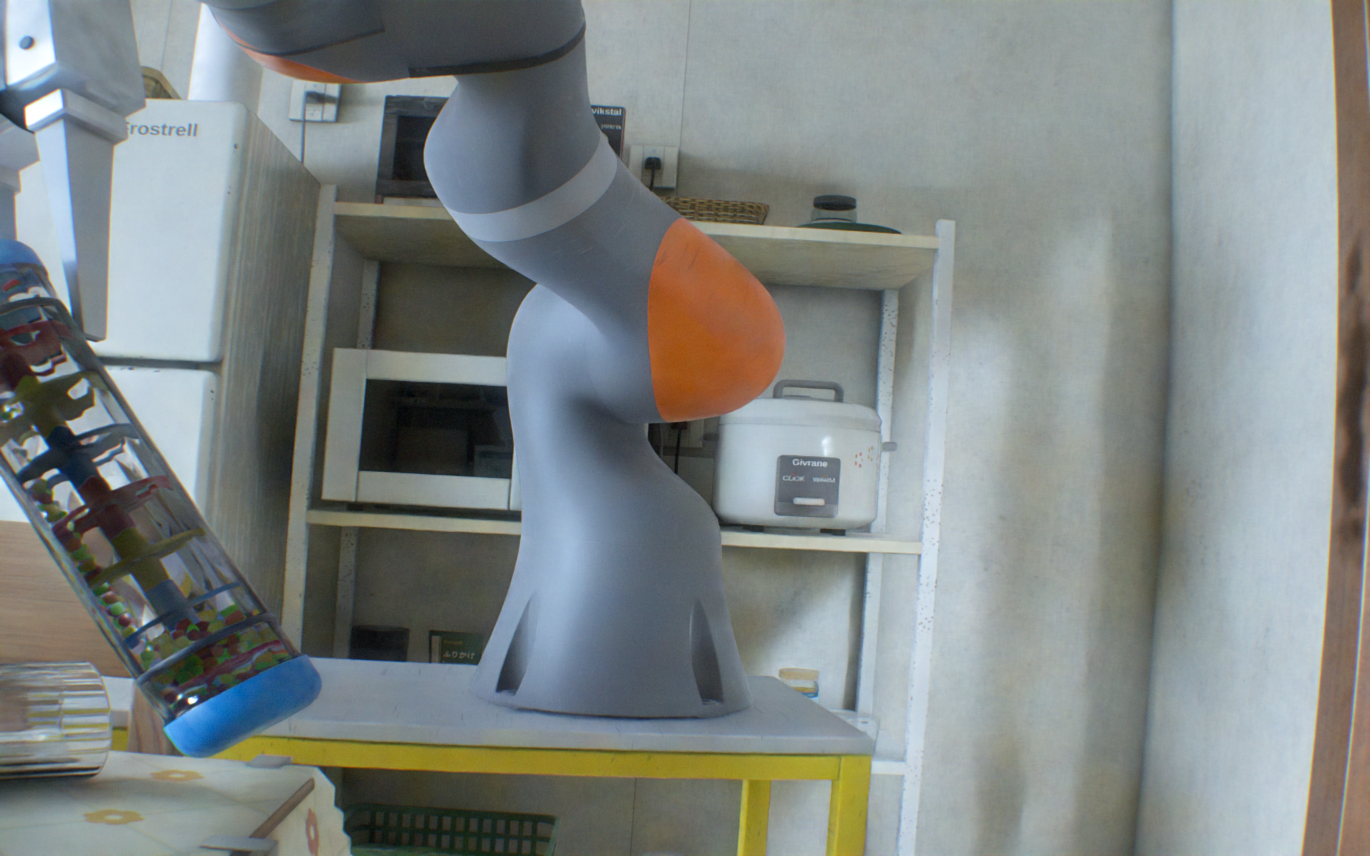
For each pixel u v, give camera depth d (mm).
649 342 1129
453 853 2262
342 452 1989
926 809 2400
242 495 1919
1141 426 2464
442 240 2156
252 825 589
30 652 828
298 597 1939
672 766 1046
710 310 1128
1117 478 2455
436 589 2386
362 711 1064
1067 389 2462
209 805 619
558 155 1013
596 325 1136
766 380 1194
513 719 1072
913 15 2495
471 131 993
